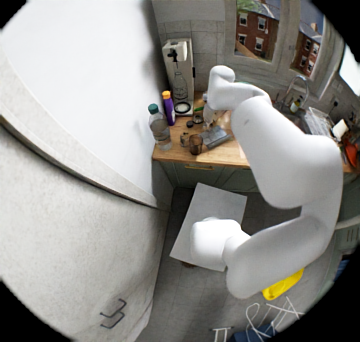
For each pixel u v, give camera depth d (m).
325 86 0.358
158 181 0.832
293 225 0.090
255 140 0.122
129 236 0.454
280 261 0.062
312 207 0.091
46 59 0.100
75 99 0.194
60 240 0.154
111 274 0.295
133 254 0.482
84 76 0.199
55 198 0.165
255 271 0.069
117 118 0.350
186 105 0.796
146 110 0.548
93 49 0.193
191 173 0.918
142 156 0.555
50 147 0.146
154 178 0.745
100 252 0.270
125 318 0.267
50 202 0.152
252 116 0.137
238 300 0.626
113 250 0.335
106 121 0.303
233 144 0.624
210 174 0.874
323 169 0.056
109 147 0.329
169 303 0.764
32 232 0.098
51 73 0.123
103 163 0.289
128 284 0.397
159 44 0.577
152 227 0.764
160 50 0.609
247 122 0.146
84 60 0.183
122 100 0.360
